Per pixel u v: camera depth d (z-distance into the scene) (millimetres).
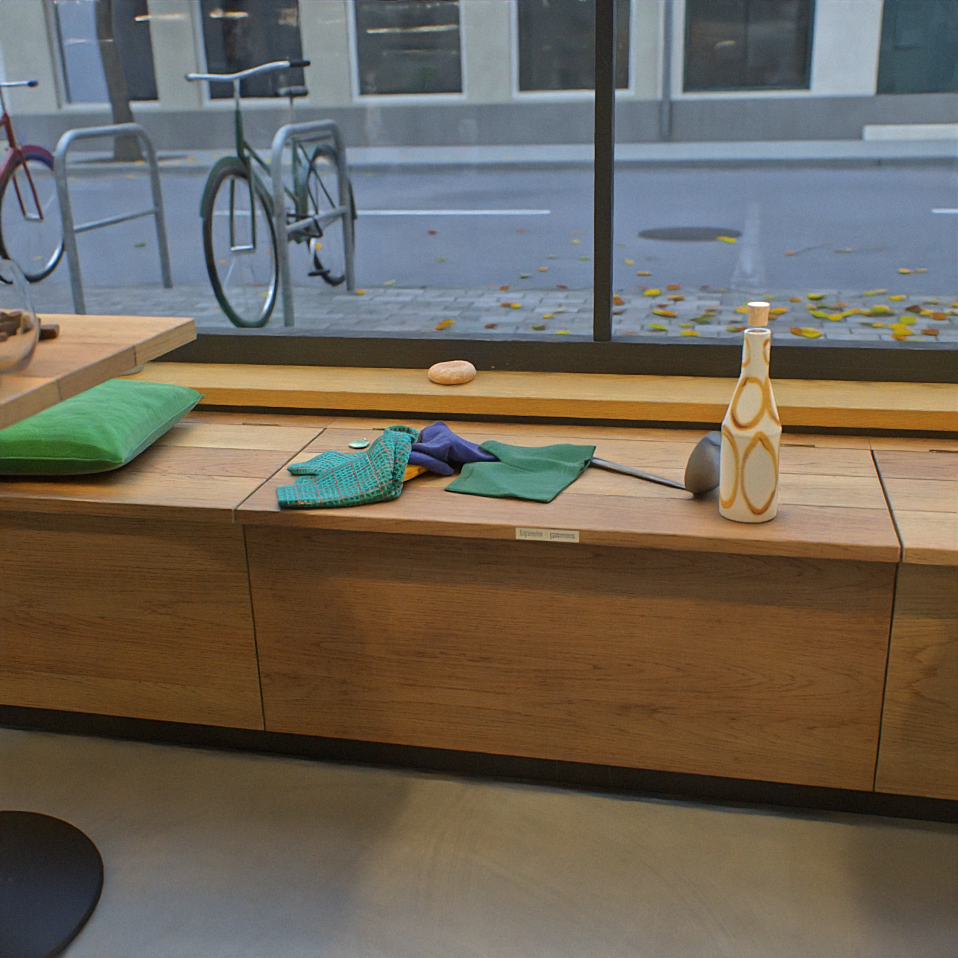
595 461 1732
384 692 1696
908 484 1631
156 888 1536
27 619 1795
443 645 1647
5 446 1714
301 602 1674
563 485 1653
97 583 1742
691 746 1614
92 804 1718
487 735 1682
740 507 1506
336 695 1716
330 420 2013
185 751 1846
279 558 1657
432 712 1690
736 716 1583
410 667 1671
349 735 1736
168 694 1785
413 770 1778
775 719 1572
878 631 1496
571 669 1615
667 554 1524
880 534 1464
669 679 1586
